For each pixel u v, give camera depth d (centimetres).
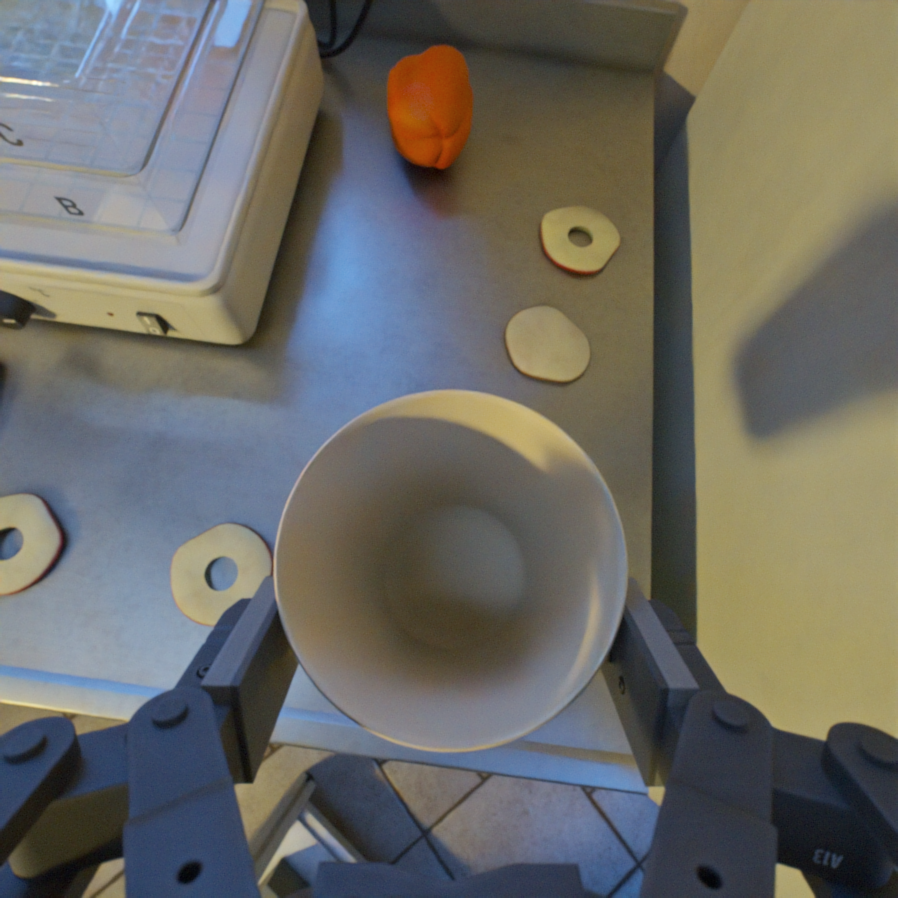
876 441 24.0
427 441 14.9
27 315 35.7
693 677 9.6
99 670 32.7
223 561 35.1
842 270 27.7
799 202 32.2
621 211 45.3
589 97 49.3
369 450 13.7
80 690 32.0
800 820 7.6
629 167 46.9
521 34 49.0
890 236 24.7
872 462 24.0
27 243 32.9
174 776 7.2
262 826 80.0
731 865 5.6
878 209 25.7
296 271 42.1
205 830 6.0
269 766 109.3
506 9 47.1
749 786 7.0
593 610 12.1
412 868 104.8
